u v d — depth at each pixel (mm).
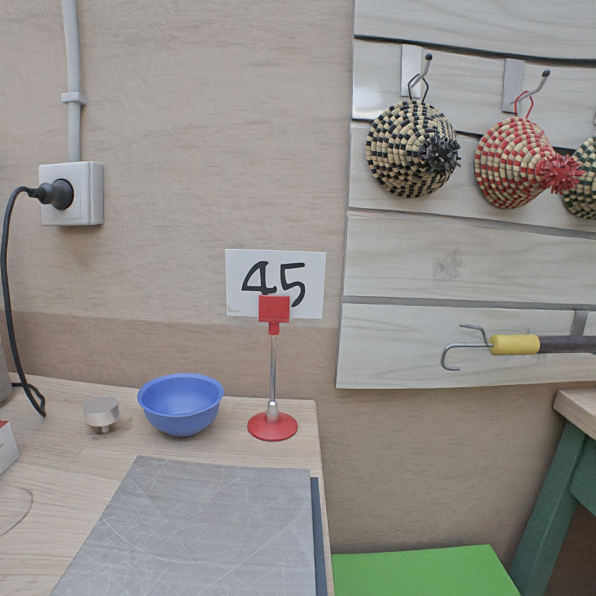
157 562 167
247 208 419
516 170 326
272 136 398
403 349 442
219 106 388
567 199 379
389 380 453
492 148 346
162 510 206
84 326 460
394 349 442
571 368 451
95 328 460
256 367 471
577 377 455
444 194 393
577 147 372
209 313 452
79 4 354
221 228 426
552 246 405
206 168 407
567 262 410
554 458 484
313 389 478
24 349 472
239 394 481
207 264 437
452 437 501
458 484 527
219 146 401
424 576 472
